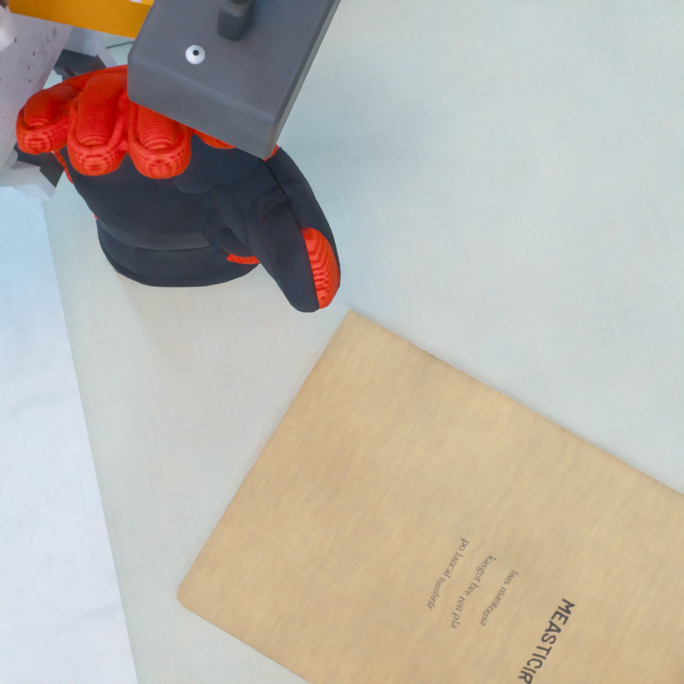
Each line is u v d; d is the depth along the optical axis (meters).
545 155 0.710
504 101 0.718
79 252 0.700
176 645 0.650
